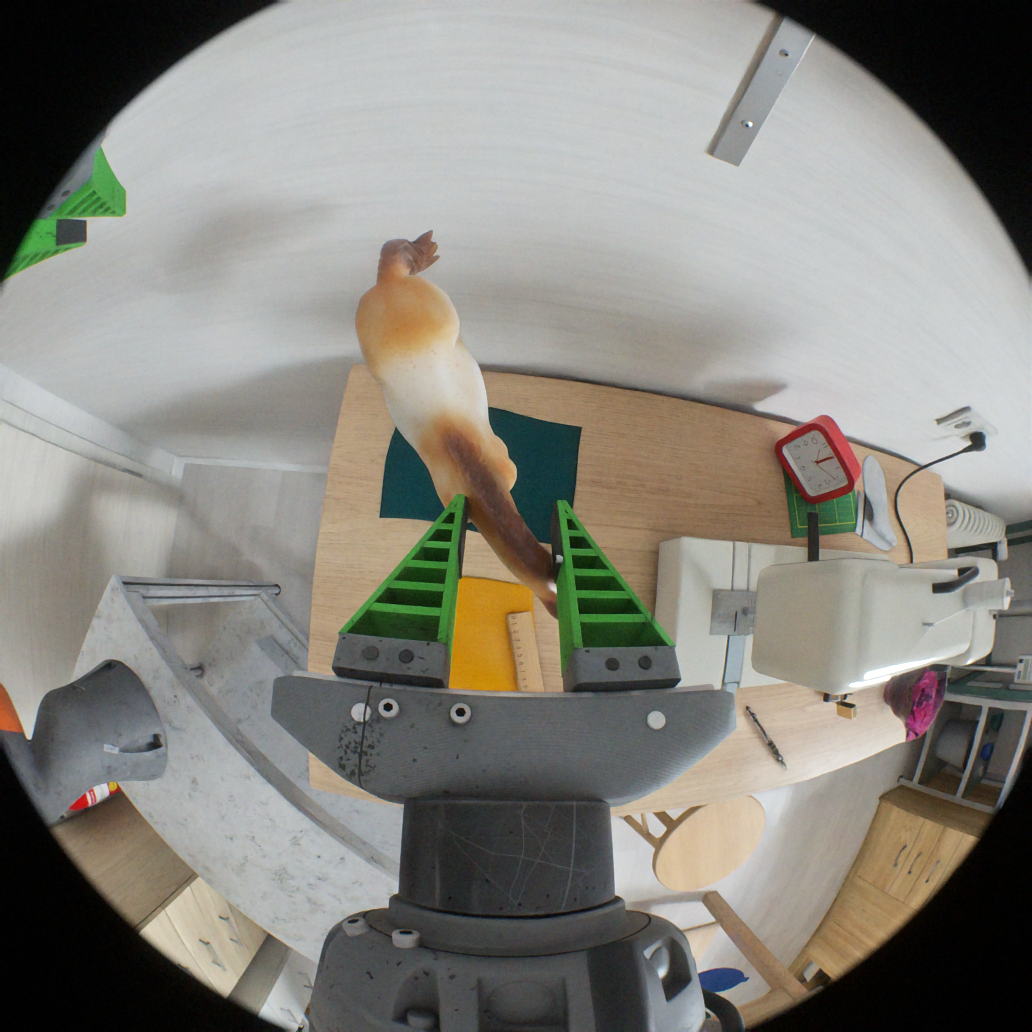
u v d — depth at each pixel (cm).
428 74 14.4
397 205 26.9
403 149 21.0
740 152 17.3
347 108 16.3
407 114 17.7
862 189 15.4
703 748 9.8
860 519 54.6
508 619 48.5
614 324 42.8
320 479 124.5
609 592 14.3
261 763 49.0
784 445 52.3
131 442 91.2
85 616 68.9
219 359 52.0
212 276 32.4
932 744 107.2
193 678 51.4
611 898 6.8
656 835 112.4
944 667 27.5
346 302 40.9
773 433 55.9
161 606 108.1
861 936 61.6
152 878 39.9
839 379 42.6
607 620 13.4
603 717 10.4
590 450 53.1
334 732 9.3
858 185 15.3
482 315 43.6
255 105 13.5
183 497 119.4
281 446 101.3
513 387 53.7
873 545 54.6
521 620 48.6
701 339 42.5
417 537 49.8
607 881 7.0
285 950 66.7
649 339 44.6
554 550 17.2
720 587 43.8
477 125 19.1
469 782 8.8
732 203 22.6
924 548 55.9
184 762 44.6
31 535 48.3
